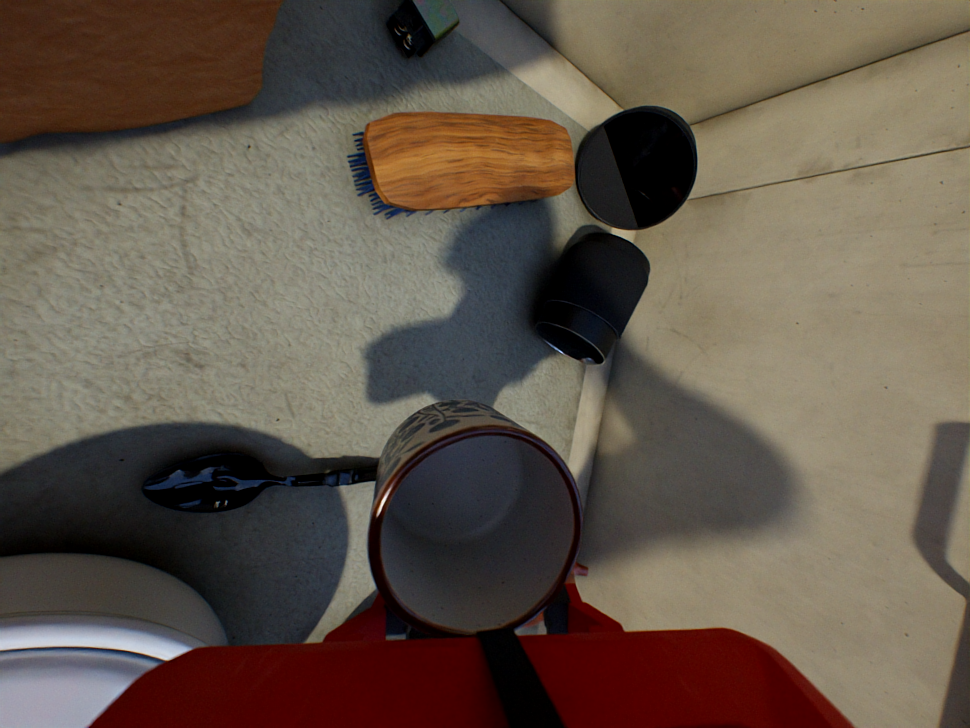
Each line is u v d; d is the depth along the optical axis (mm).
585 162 390
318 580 308
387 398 323
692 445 413
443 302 342
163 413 237
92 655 155
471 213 347
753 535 361
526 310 401
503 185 314
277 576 289
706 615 384
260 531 278
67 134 199
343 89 272
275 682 113
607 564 476
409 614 148
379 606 163
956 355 278
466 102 329
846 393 322
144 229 221
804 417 342
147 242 222
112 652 161
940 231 291
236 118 239
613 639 134
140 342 226
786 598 337
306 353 281
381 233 301
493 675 109
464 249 347
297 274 270
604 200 409
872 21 299
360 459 316
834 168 345
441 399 354
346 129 277
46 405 207
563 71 390
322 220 275
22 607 160
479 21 328
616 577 465
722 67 367
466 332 361
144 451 234
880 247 316
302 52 255
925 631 274
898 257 307
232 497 260
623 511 467
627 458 471
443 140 278
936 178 295
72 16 123
